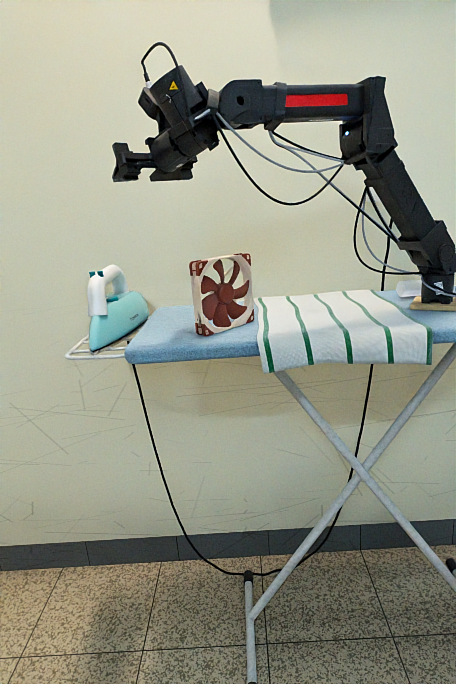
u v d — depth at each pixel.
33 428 1.339
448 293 0.895
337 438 0.998
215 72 1.073
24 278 1.213
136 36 1.052
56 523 1.433
